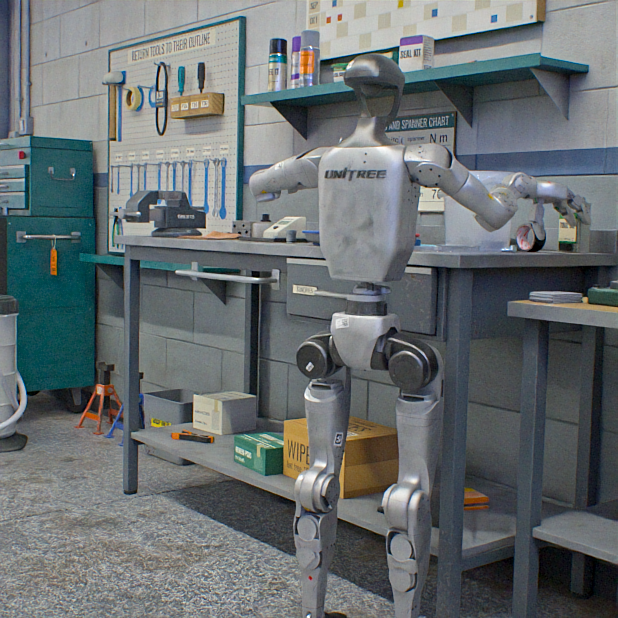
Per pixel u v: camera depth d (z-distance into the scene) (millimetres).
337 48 3287
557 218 2661
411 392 2138
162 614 2408
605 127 2536
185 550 2875
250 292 3695
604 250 2523
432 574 2727
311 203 3488
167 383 4317
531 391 2161
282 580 2655
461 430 2220
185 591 2560
